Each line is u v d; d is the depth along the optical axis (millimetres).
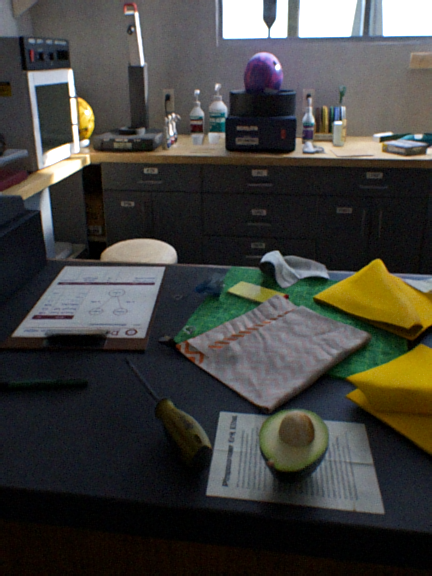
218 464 535
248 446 559
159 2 2984
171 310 862
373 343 747
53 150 2281
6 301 891
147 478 519
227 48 3011
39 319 828
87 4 3044
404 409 591
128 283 957
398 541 462
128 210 2701
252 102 2550
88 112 2725
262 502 489
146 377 682
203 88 3101
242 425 591
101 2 3029
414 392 595
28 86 2033
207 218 2653
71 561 613
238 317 821
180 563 589
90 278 980
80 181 2611
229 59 3028
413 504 485
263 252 2668
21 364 714
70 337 775
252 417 604
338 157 2444
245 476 519
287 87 3031
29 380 678
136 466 534
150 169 2612
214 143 2872
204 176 2586
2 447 562
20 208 975
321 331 772
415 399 590
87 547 602
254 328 785
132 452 553
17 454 552
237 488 505
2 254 871
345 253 2608
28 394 650
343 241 2590
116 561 603
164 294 920
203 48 3029
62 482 515
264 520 476
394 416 590
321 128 2877
